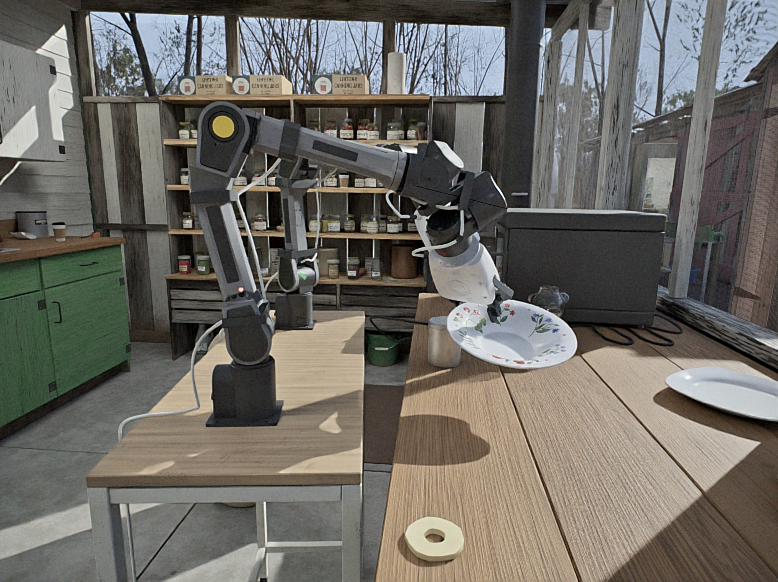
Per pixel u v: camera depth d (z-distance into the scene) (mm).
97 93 22806
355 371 922
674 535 508
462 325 823
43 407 2636
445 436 708
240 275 671
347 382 868
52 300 2571
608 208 2098
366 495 1989
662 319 1402
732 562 471
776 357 1009
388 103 3240
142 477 578
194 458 615
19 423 2484
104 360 2999
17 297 2353
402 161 676
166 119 3304
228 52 3431
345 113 3474
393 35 3309
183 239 3582
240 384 698
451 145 3450
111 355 3063
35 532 1747
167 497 586
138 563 1610
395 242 3621
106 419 2610
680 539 502
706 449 682
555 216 1257
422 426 737
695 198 1438
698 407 818
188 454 624
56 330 2606
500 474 614
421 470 620
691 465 641
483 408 802
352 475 589
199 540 1719
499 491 579
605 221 1242
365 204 3587
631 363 1028
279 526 1797
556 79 3248
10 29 2982
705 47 1368
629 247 1246
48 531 1753
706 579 450
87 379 2855
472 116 3399
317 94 3131
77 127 3561
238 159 692
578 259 1270
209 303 3406
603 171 2088
